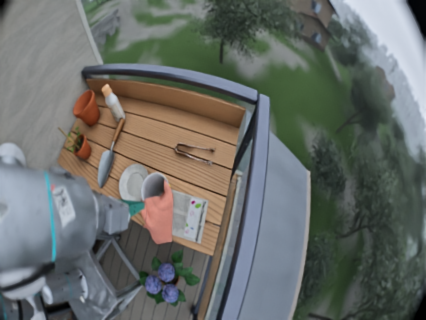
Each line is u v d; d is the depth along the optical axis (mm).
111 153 526
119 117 559
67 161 504
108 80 559
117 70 523
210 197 490
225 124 598
